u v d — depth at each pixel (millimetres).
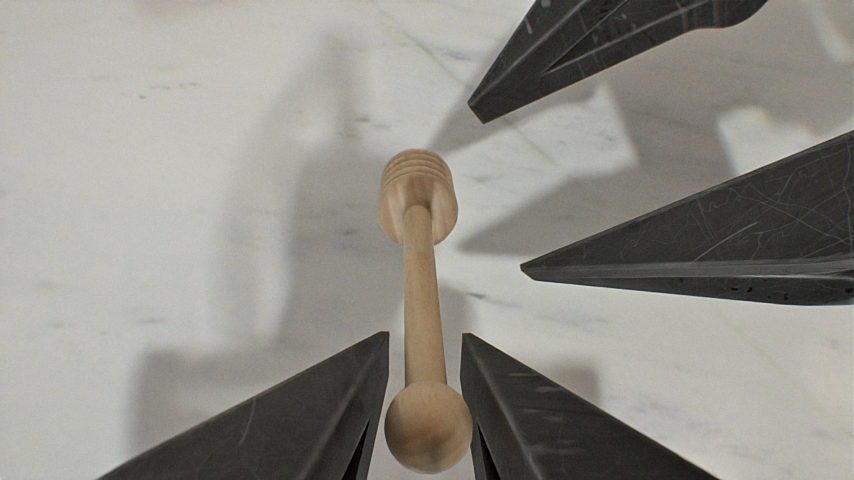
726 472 238
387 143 290
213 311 262
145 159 288
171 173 285
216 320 260
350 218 277
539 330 259
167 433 244
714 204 110
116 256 271
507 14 317
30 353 256
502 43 311
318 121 295
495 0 320
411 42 311
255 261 270
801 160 101
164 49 310
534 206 279
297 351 256
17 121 296
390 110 297
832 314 261
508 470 77
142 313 262
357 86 302
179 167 286
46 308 262
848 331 258
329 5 320
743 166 286
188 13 318
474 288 265
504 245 272
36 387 251
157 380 252
